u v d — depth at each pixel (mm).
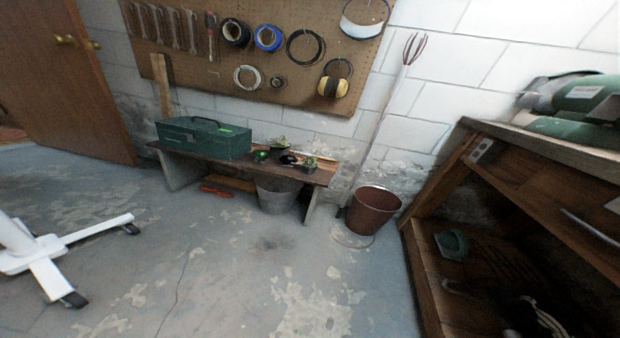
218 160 925
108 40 1049
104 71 1165
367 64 820
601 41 653
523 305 643
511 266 860
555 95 556
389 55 805
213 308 659
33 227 832
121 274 714
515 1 646
